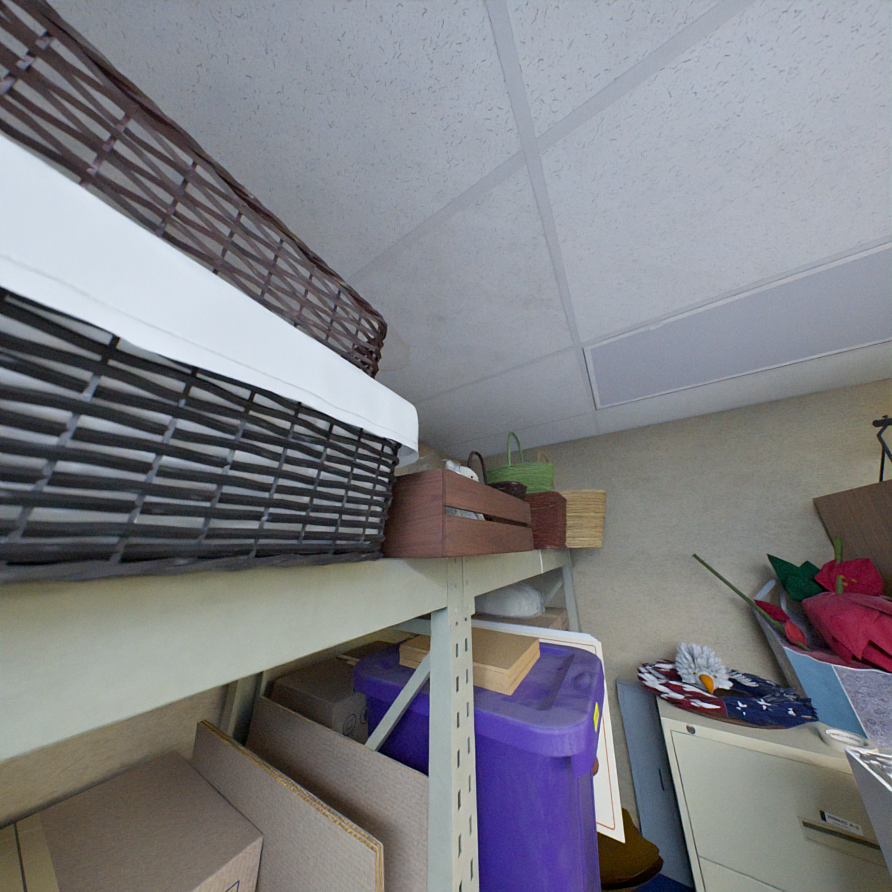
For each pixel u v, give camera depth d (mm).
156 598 195
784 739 852
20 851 432
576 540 1362
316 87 431
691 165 529
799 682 990
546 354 1045
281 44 394
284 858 422
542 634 1119
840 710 882
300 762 590
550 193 567
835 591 1006
